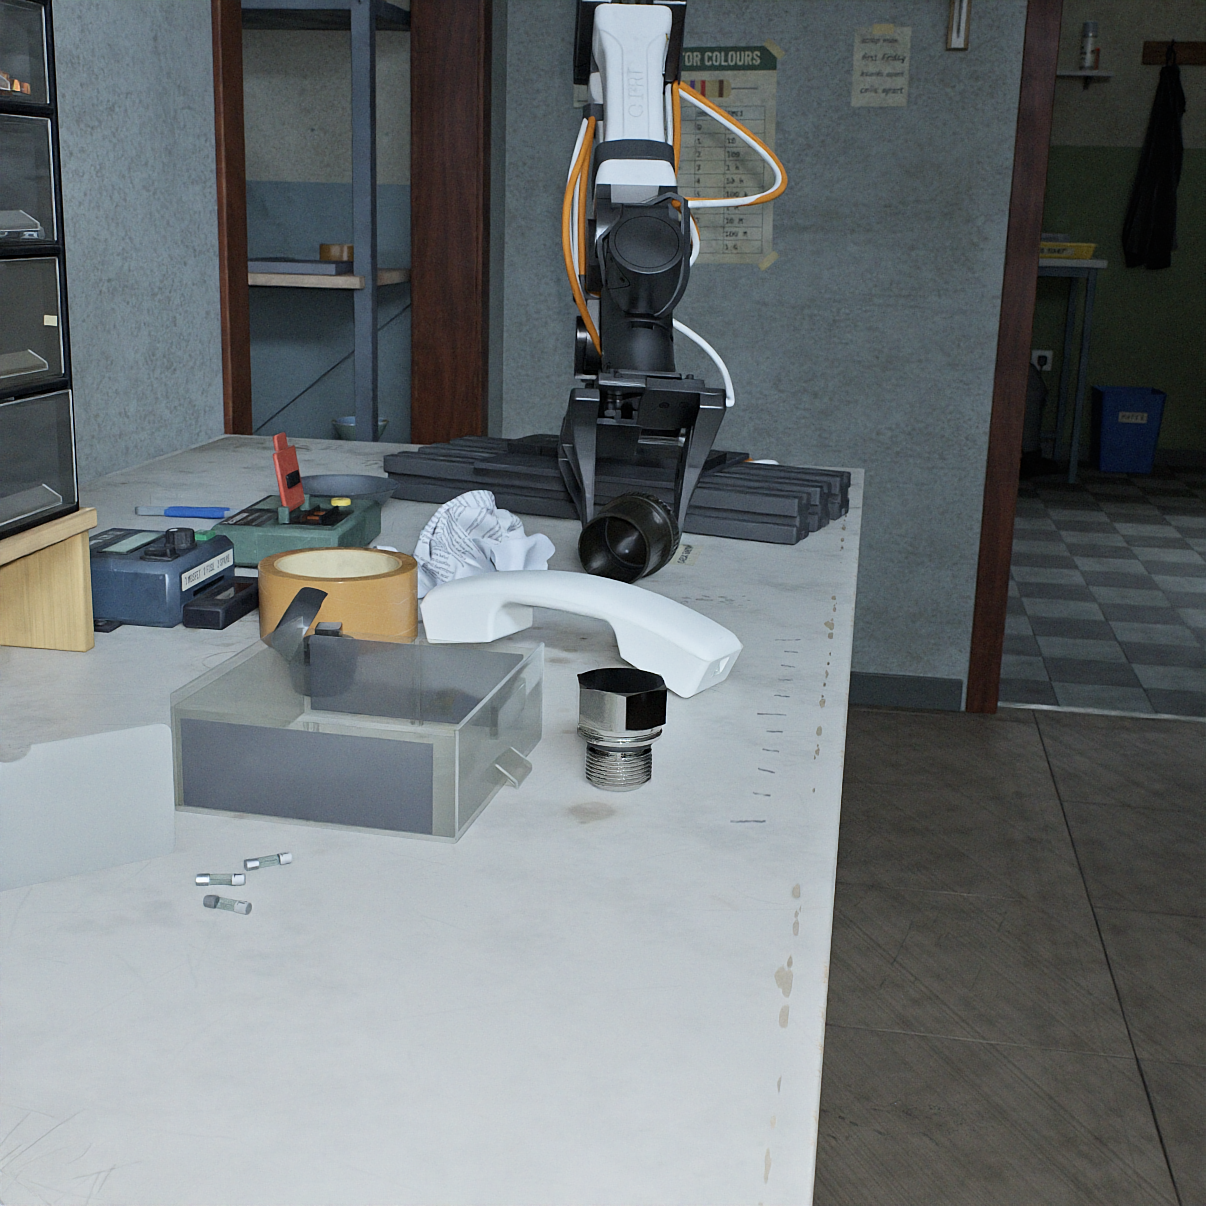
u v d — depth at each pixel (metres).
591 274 1.270
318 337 3.413
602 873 0.683
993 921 2.372
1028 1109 1.878
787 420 3.284
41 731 0.840
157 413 1.742
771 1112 0.507
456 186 3.047
